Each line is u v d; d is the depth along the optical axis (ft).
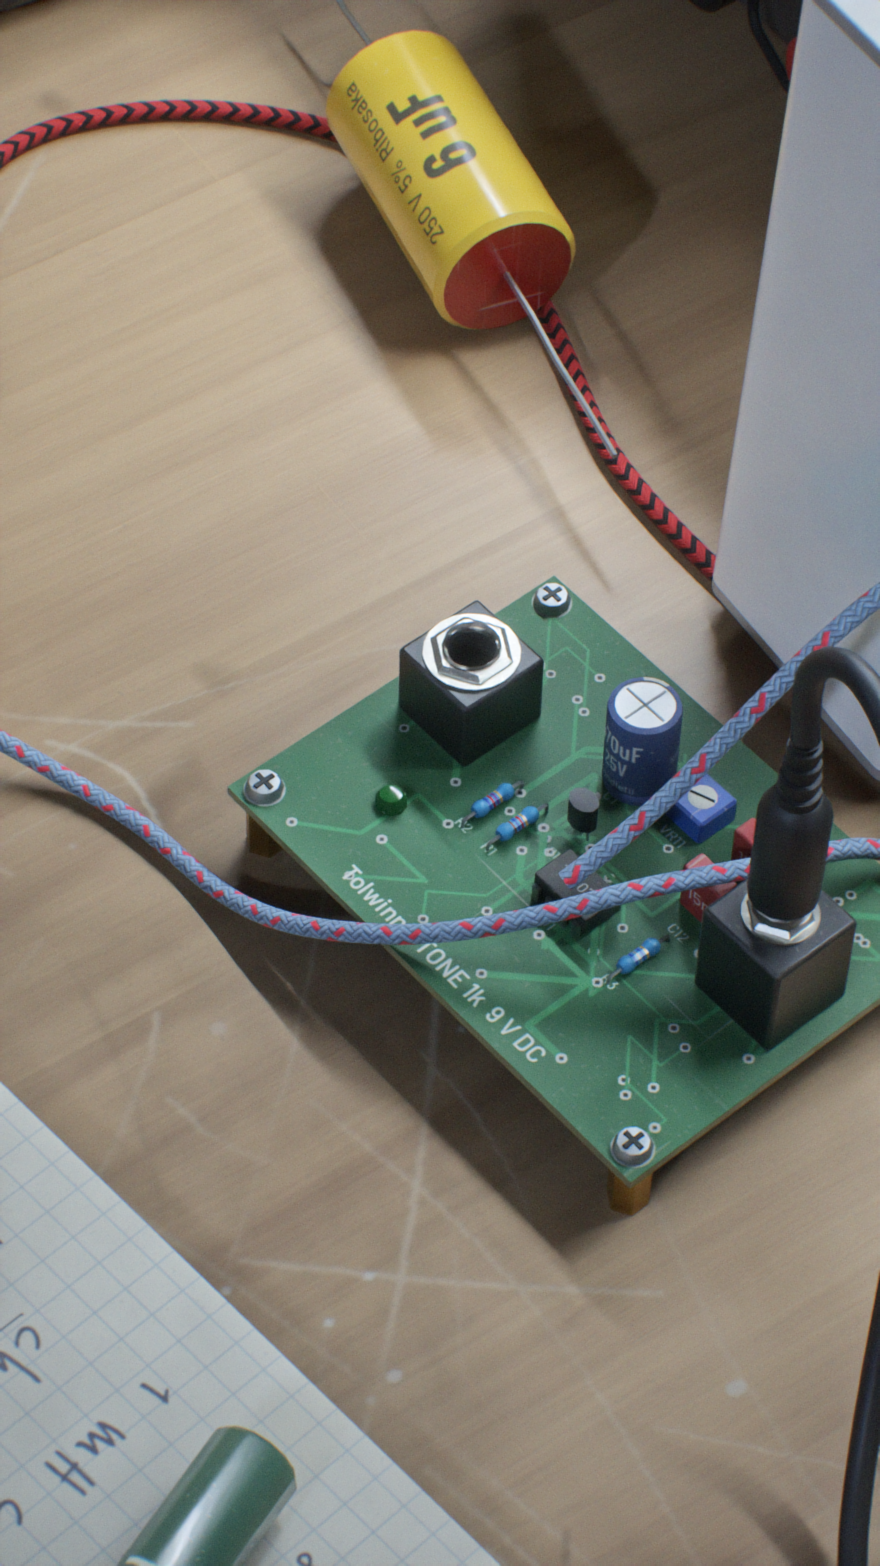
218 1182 1.629
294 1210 1.621
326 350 1.922
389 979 1.693
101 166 1.998
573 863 1.639
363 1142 1.642
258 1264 1.605
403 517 1.856
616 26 2.071
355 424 1.892
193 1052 1.668
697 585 1.834
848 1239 1.618
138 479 1.868
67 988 1.687
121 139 2.011
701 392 1.910
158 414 1.894
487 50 2.058
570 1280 1.604
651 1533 1.534
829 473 1.674
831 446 1.663
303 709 1.784
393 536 1.849
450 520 1.856
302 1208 1.622
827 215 1.591
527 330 1.933
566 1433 1.561
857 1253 1.614
